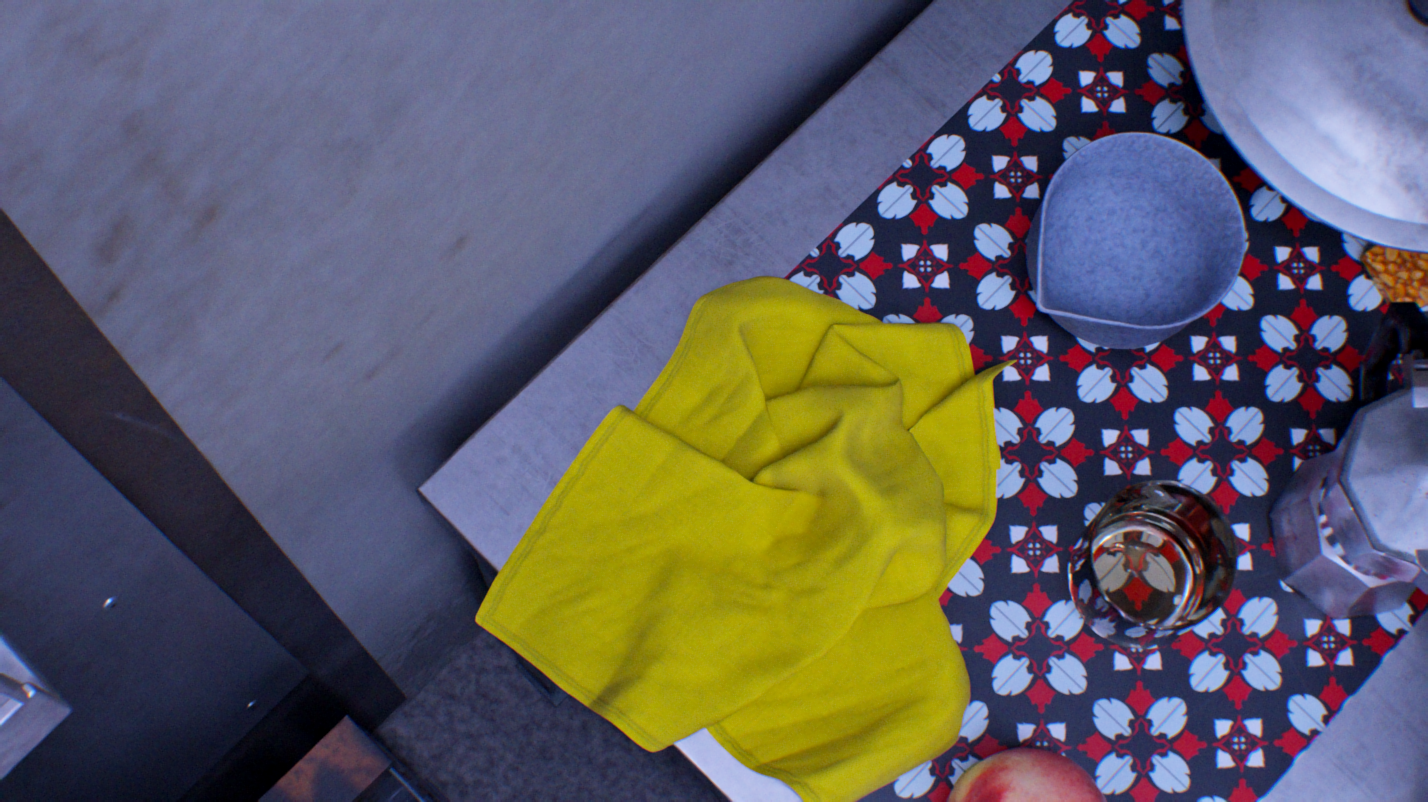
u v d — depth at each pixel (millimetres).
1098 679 1109
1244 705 1106
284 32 708
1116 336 1099
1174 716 1104
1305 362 1159
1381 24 1023
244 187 774
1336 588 1091
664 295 1163
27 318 711
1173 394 1153
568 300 1215
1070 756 1097
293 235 842
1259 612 1120
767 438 1119
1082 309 1145
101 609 967
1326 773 1097
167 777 1277
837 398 1098
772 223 1176
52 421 788
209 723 1261
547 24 885
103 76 636
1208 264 1122
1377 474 998
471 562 1514
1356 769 1098
